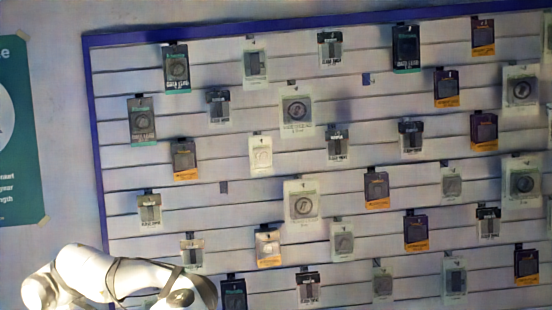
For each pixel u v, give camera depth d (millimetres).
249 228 4220
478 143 4161
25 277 4183
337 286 4296
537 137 4277
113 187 4138
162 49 3975
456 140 4246
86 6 4036
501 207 4289
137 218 4168
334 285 4295
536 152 4287
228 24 4078
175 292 2914
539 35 4209
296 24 4104
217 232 4209
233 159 4168
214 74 4106
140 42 4056
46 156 4114
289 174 4212
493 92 4229
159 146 4130
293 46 4119
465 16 4179
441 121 4227
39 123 4090
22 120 4081
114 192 4147
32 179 4122
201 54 4088
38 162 4113
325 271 4280
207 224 4200
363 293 4312
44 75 4063
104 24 4054
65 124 4101
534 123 4266
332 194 4235
